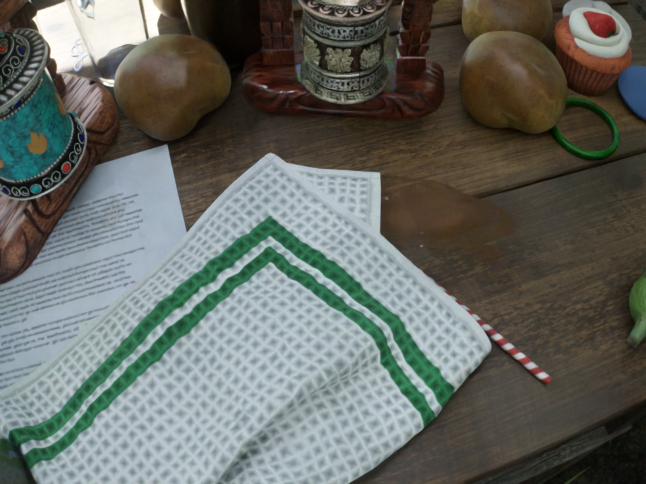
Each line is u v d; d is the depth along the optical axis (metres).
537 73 0.449
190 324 0.397
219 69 0.473
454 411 0.390
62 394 0.378
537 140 0.503
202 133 0.509
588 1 0.594
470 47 0.480
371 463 0.361
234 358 0.383
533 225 0.460
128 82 0.456
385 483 0.367
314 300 0.406
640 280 0.396
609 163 0.491
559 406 0.389
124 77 0.459
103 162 0.496
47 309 0.427
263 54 0.507
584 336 0.414
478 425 0.385
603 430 0.805
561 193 0.475
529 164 0.490
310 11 0.411
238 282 0.419
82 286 0.437
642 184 0.480
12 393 0.374
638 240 0.453
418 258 0.447
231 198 0.459
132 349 0.385
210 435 0.358
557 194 0.475
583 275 0.438
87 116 0.483
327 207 0.456
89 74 0.552
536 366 0.397
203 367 0.386
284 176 0.469
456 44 0.563
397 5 0.593
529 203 0.471
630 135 0.508
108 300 0.431
